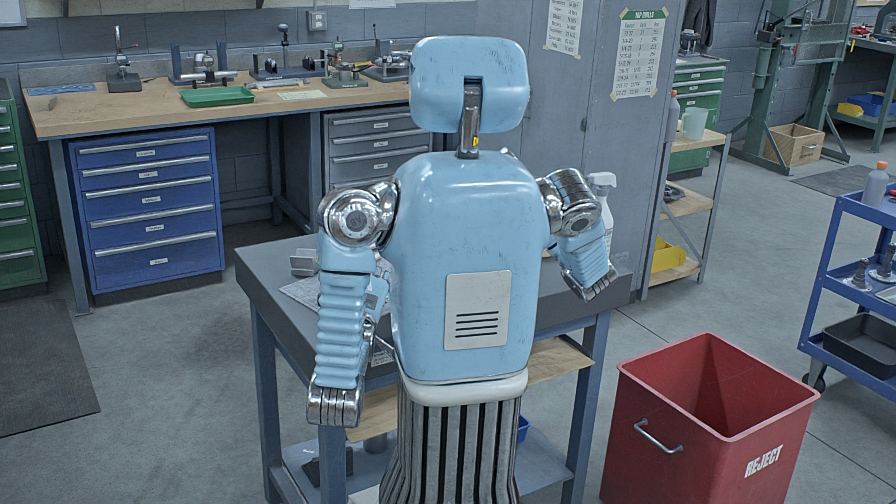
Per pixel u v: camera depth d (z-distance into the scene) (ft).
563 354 7.245
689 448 7.138
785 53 21.512
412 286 4.044
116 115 10.775
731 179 18.673
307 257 6.438
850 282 9.793
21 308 11.548
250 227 14.773
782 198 17.597
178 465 8.618
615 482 8.144
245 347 10.915
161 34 12.874
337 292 4.065
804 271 14.038
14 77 11.964
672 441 7.310
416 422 4.387
